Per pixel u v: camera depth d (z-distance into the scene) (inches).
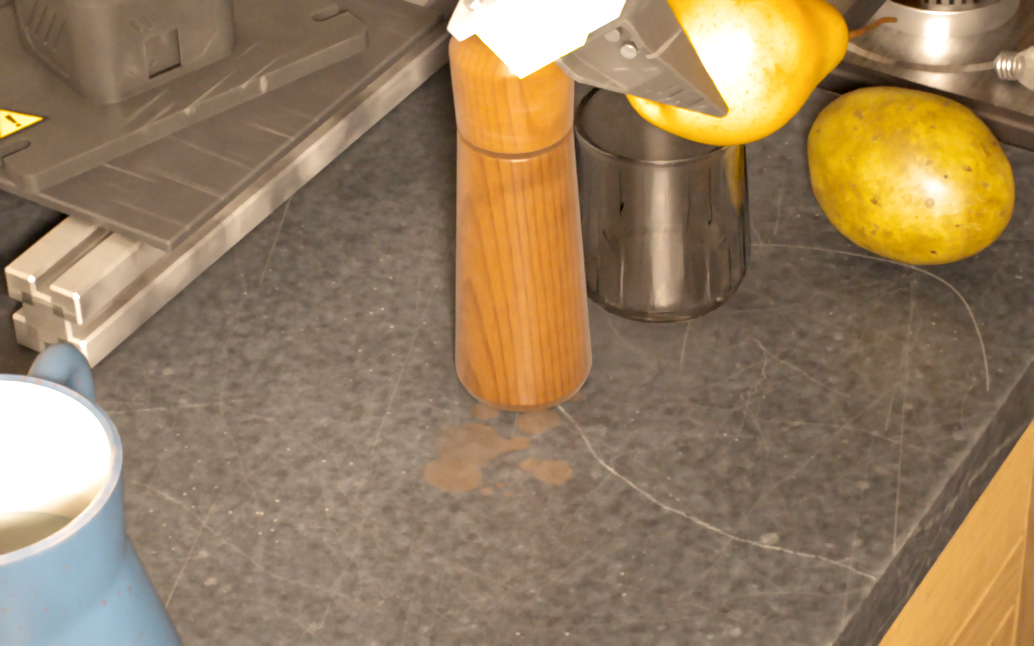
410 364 48.06
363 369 47.99
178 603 43.72
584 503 45.25
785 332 48.44
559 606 43.46
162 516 45.27
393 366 48.03
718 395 47.21
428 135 53.26
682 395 47.24
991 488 51.97
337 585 43.95
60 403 37.37
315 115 50.56
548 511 45.13
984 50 57.61
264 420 47.04
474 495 45.47
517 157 44.27
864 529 44.59
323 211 51.49
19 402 37.64
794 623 43.02
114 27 49.60
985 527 52.38
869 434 46.34
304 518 45.15
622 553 44.33
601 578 43.91
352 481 45.81
